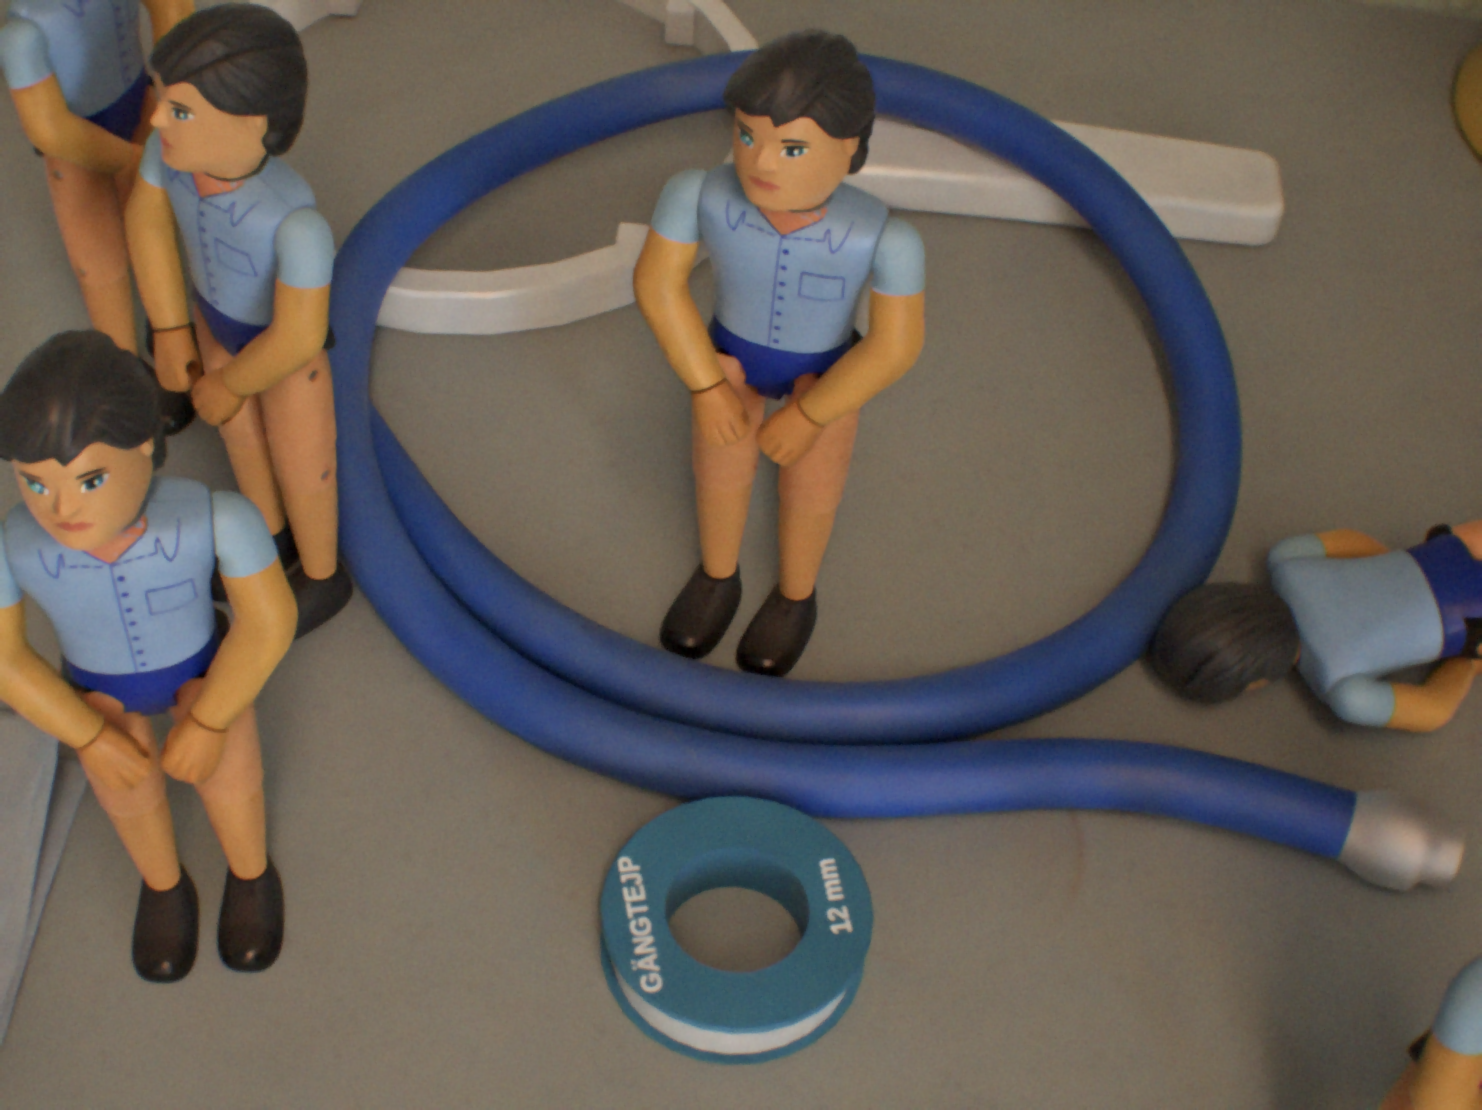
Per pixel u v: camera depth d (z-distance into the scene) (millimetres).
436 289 497
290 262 362
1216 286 525
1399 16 604
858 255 362
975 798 416
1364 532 475
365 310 472
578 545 467
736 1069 389
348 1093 384
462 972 401
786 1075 389
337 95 563
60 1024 390
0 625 321
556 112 524
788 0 595
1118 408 497
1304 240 537
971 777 415
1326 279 528
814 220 361
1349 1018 397
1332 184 552
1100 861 419
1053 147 515
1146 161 533
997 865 418
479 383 497
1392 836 402
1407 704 424
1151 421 495
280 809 422
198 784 371
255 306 379
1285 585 439
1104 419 495
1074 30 590
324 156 547
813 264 364
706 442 392
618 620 455
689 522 472
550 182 542
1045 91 572
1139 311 518
